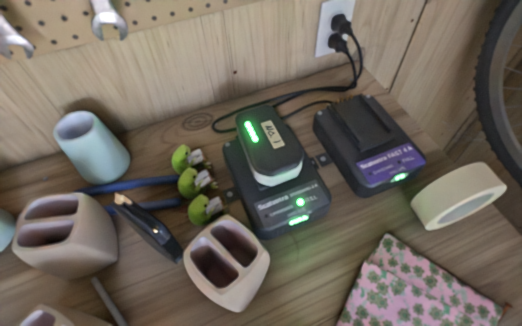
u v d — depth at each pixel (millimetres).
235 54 557
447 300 396
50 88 469
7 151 521
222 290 325
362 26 629
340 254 448
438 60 835
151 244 408
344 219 479
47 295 422
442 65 862
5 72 427
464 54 864
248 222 478
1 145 508
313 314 404
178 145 565
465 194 382
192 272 342
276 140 441
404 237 461
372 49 694
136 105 555
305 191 456
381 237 462
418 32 704
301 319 401
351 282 426
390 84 830
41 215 404
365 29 639
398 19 655
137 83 522
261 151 431
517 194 1198
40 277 436
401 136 513
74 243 362
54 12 371
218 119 592
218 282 416
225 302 335
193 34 495
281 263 442
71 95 491
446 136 1295
